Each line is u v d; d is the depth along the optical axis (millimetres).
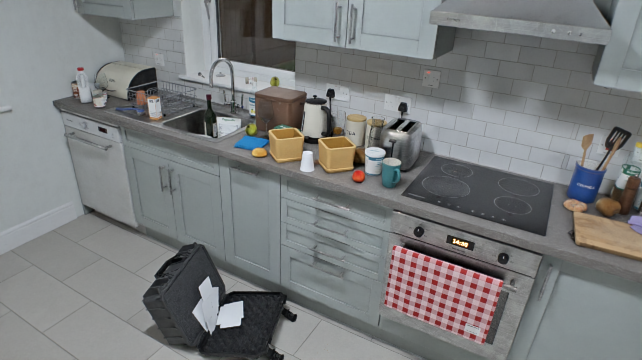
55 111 2890
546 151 2007
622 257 1503
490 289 1659
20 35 2571
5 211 2762
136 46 3133
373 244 2007
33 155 2834
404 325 2087
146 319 2356
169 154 2495
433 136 2260
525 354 1810
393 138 2007
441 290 1775
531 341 1773
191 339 2136
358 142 2324
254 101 2615
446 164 2156
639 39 1421
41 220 2982
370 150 1998
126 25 3104
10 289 2504
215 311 2302
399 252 1809
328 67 2416
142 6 2619
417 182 1960
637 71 1451
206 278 2251
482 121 2105
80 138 2802
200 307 2254
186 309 2155
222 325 2265
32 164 2843
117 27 3131
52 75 2808
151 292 2064
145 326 2310
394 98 2280
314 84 2503
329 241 2126
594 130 1873
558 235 1618
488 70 2003
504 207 1785
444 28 1823
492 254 1671
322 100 2308
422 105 2227
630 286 1493
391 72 2244
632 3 1388
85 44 2952
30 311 2357
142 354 2143
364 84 2346
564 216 1750
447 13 1558
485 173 2080
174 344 2211
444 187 1927
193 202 2561
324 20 1974
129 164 2734
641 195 1793
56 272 2665
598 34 1352
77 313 2366
